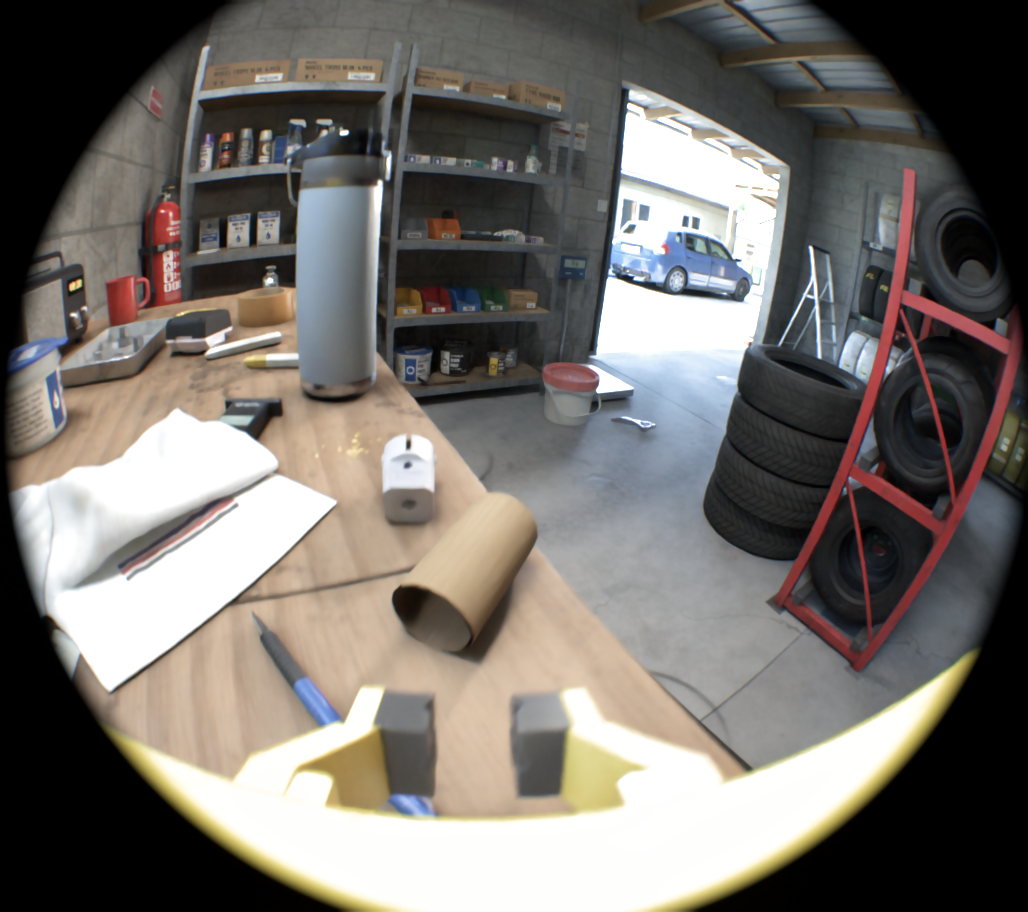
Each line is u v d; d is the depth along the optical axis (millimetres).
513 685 179
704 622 1320
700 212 12313
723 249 9117
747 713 980
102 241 790
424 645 194
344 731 58
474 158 2450
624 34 2403
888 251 3141
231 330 623
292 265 2227
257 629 174
